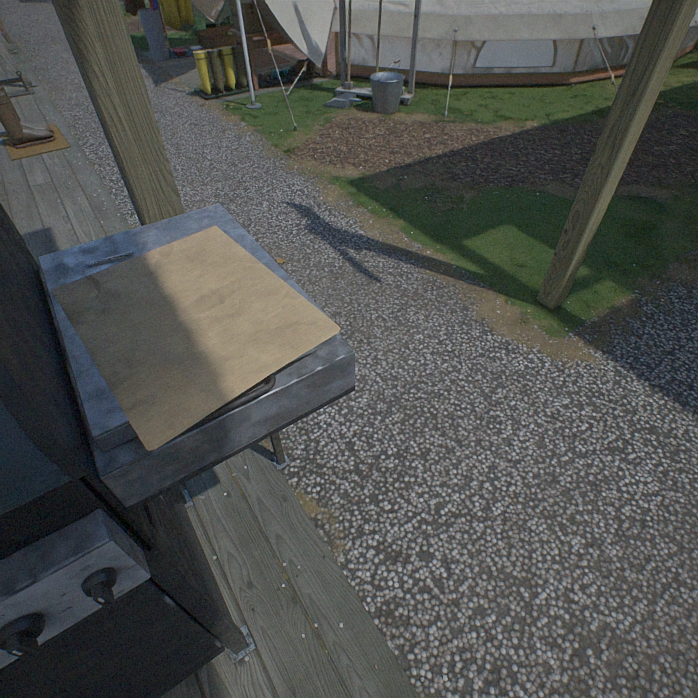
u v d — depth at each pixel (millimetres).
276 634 1105
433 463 1435
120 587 512
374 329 1882
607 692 1018
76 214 2601
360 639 1095
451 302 2001
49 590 441
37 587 428
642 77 1309
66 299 600
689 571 1198
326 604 1151
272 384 512
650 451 1456
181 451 497
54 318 624
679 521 1293
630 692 1018
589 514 1311
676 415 1556
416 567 1213
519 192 2737
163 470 499
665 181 2816
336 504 1341
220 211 767
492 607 1143
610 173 1502
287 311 577
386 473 1412
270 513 1323
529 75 4168
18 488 389
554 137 3346
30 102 4070
